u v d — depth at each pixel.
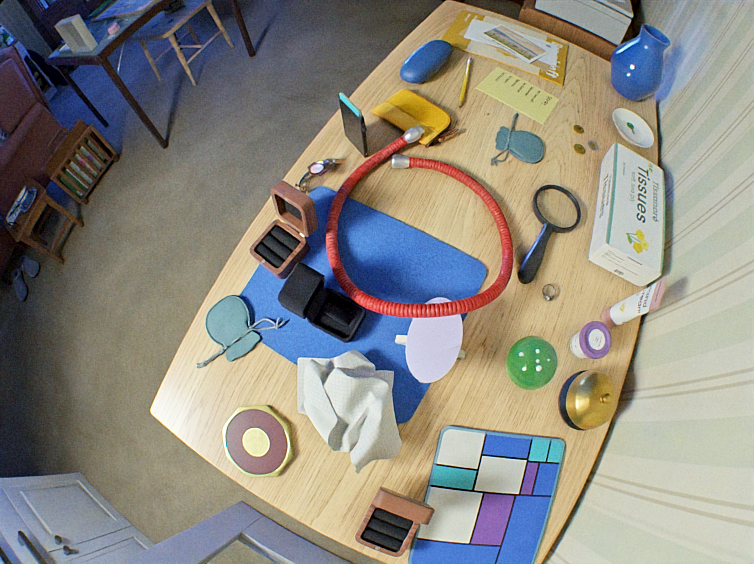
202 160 1.497
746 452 0.168
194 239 1.365
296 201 0.430
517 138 0.557
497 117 0.582
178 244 1.361
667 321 0.408
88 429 1.112
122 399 1.160
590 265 0.492
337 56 1.696
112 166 1.545
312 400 0.419
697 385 0.287
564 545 0.367
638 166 0.479
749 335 0.225
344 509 0.400
